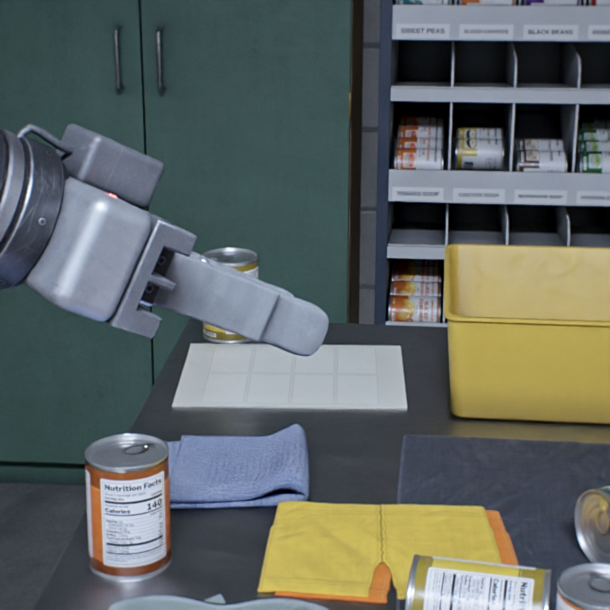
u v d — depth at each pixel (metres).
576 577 1.131
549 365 1.645
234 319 0.645
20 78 3.142
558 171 3.015
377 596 1.290
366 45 3.491
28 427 3.401
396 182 3.050
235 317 0.645
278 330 0.664
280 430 1.600
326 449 1.599
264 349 1.898
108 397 3.359
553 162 3.014
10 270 0.579
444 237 3.218
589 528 1.354
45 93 3.147
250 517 1.441
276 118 3.116
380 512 1.442
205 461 1.539
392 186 3.053
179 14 3.067
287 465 1.487
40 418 3.391
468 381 1.662
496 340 1.639
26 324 3.320
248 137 3.135
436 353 1.894
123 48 3.101
